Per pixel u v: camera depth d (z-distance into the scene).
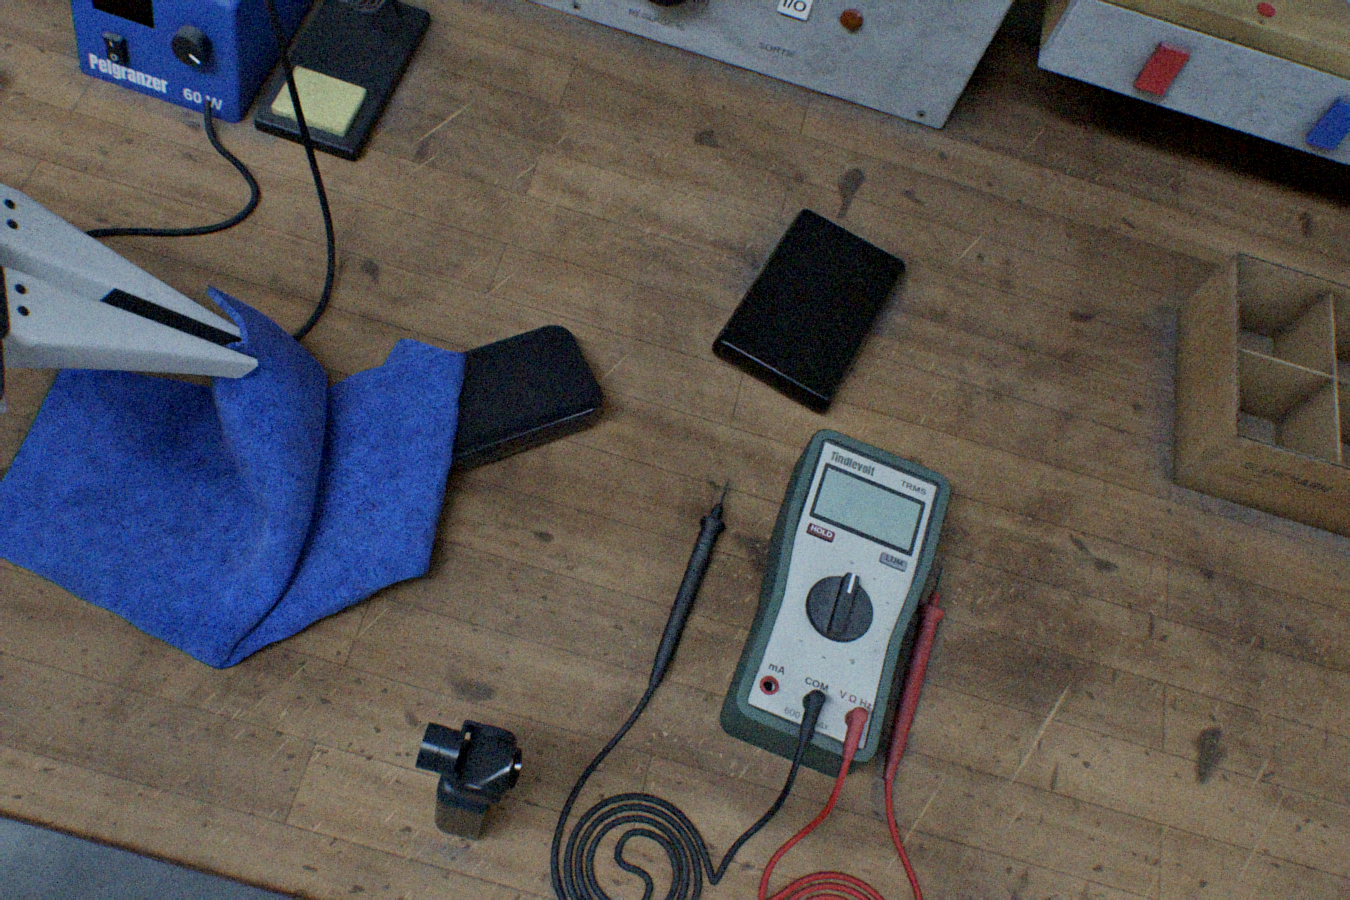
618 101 0.845
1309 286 0.793
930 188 0.858
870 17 0.812
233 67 0.747
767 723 0.612
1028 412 0.783
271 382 0.589
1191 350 0.803
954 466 0.754
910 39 0.820
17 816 0.576
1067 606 0.722
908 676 0.673
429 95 0.818
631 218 0.799
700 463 0.723
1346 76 0.741
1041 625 0.713
